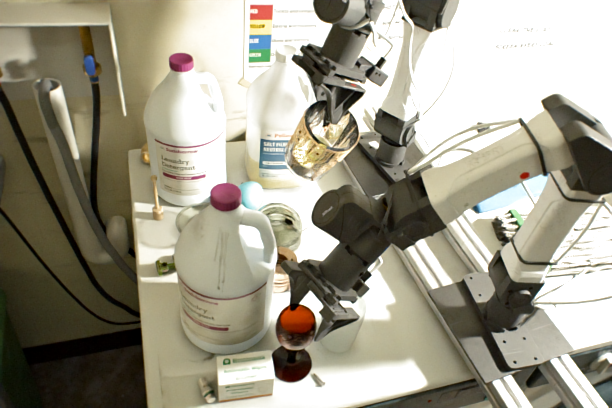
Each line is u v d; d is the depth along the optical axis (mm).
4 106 1166
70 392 1824
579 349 1029
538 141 668
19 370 1527
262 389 848
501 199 1276
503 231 1194
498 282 884
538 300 1091
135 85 1276
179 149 1023
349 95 857
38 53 1153
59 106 1184
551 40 1574
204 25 1226
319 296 749
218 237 760
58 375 1859
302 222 1152
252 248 835
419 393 939
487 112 1702
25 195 1394
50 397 1803
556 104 683
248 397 857
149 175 1186
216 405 846
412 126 1147
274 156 1138
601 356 1086
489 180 698
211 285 775
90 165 1391
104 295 1666
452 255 1146
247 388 836
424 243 1159
